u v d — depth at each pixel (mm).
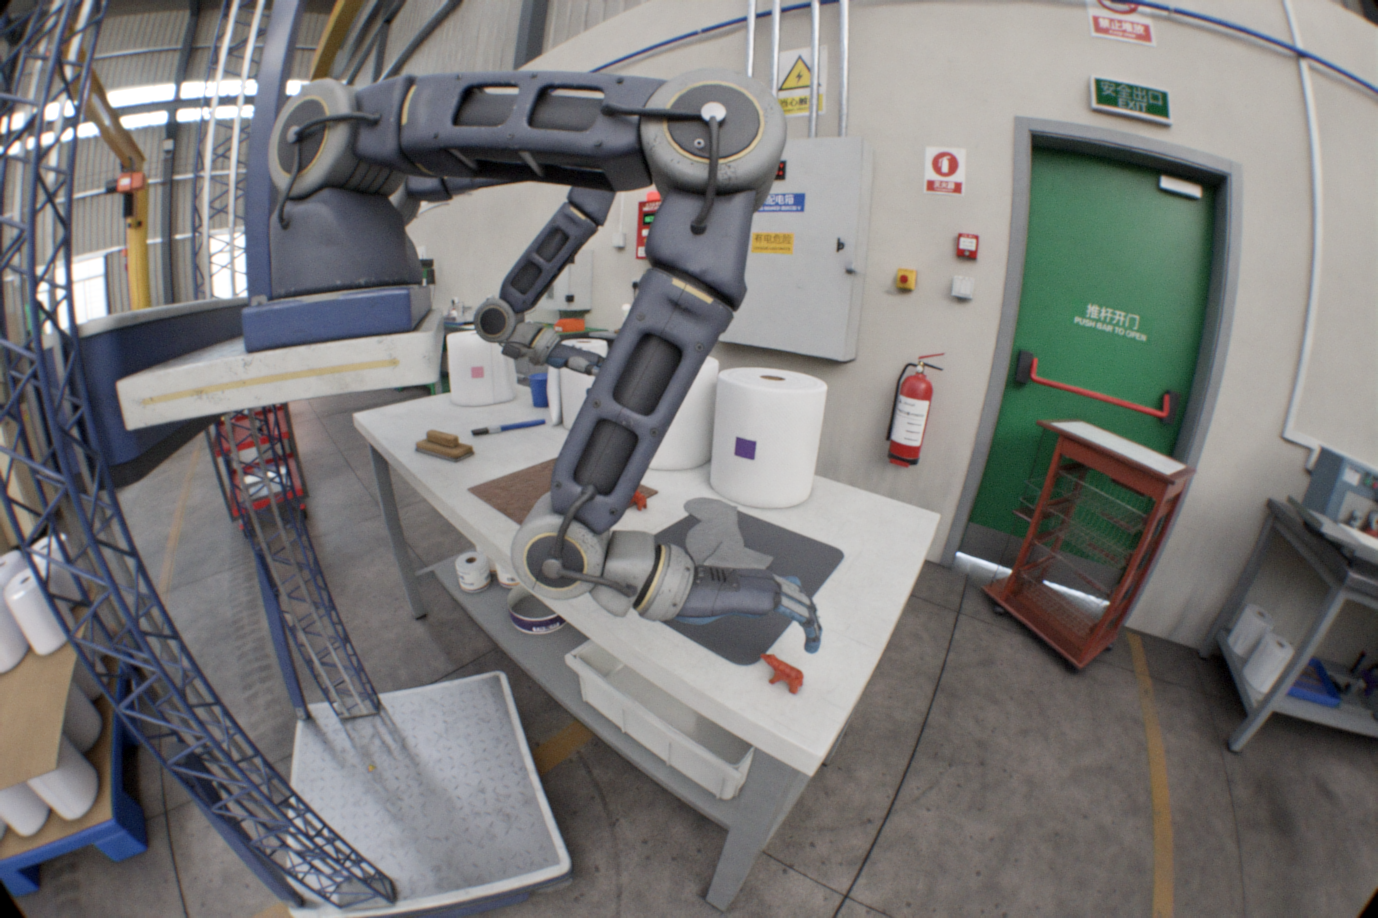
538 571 307
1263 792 419
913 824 824
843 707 388
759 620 510
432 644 1337
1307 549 598
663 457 908
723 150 246
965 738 1059
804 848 799
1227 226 815
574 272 2830
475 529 661
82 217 3550
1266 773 468
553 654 1175
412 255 556
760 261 1990
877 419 2034
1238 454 979
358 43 6531
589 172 325
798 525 735
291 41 269
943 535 1947
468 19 3518
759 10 1713
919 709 1192
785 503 786
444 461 890
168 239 5815
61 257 3341
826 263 1802
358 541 1833
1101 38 864
